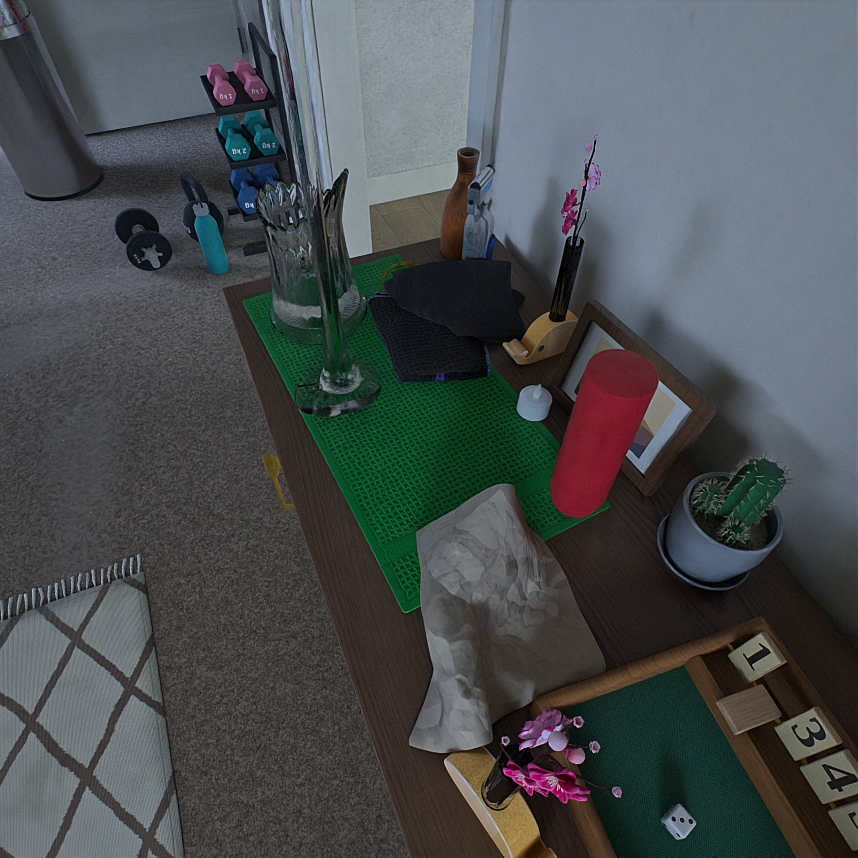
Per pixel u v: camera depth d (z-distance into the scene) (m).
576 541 0.574
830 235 0.447
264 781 1.097
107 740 1.132
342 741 1.142
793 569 0.582
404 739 0.461
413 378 0.691
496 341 0.742
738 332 0.557
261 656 1.242
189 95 2.787
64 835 1.036
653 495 0.609
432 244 0.891
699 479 0.521
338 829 1.052
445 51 2.076
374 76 2.042
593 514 0.590
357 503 0.594
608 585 0.545
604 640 0.513
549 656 0.491
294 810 1.069
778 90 0.451
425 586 0.477
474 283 0.764
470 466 0.625
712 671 0.489
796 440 0.533
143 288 2.022
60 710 1.165
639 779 0.438
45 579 1.345
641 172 0.611
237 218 2.308
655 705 0.471
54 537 1.412
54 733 1.139
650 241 0.629
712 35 0.489
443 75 2.135
